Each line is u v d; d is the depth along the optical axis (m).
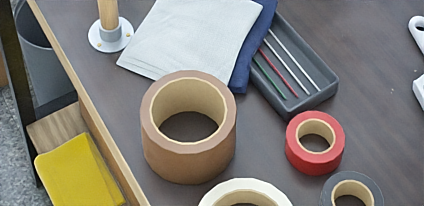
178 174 0.743
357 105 0.819
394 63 0.857
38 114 1.680
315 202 0.743
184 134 0.792
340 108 0.816
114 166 1.551
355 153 0.780
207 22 0.859
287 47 0.866
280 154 0.778
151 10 0.898
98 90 0.828
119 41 0.870
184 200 0.743
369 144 0.787
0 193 1.795
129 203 1.539
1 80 1.983
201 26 0.859
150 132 0.735
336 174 0.740
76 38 0.876
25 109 1.628
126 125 0.799
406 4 0.916
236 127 0.799
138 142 0.786
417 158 0.776
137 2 0.914
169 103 0.793
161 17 0.886
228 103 0.758
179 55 0.847
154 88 0.770
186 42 0.854
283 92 0.825
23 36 1.816
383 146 0.785
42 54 1.706
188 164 0.732
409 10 0.910
